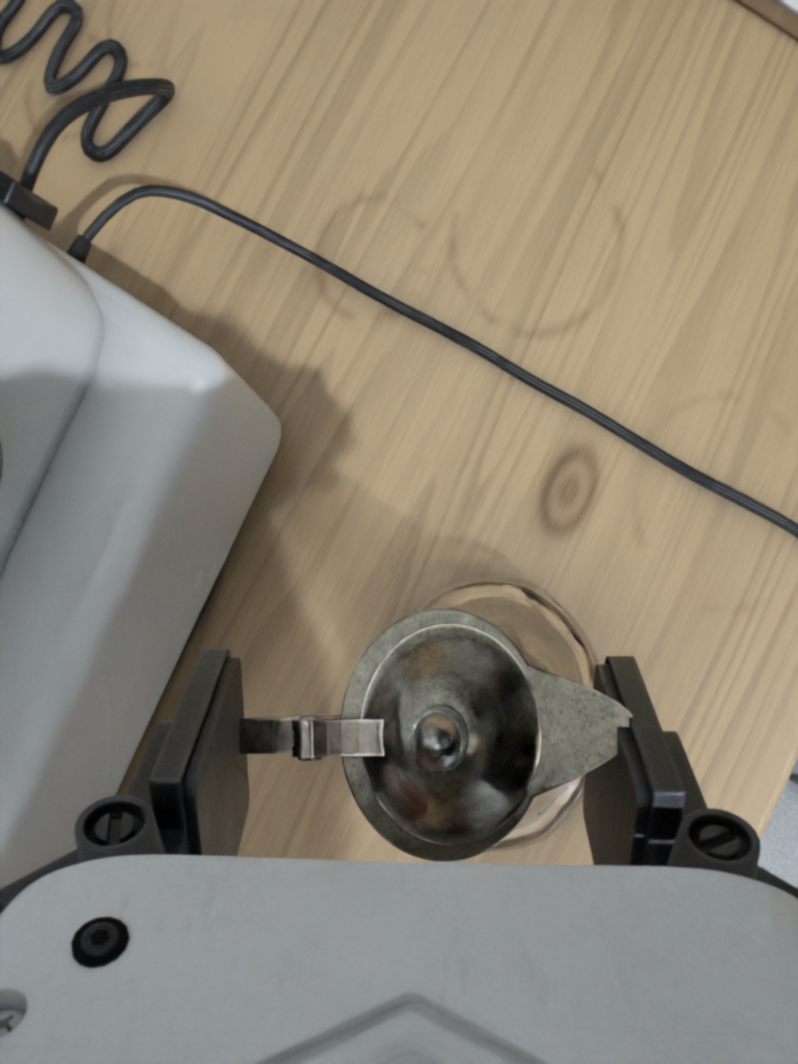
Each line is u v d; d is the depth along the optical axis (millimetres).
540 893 95
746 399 319
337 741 149
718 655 309
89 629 264
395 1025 80
